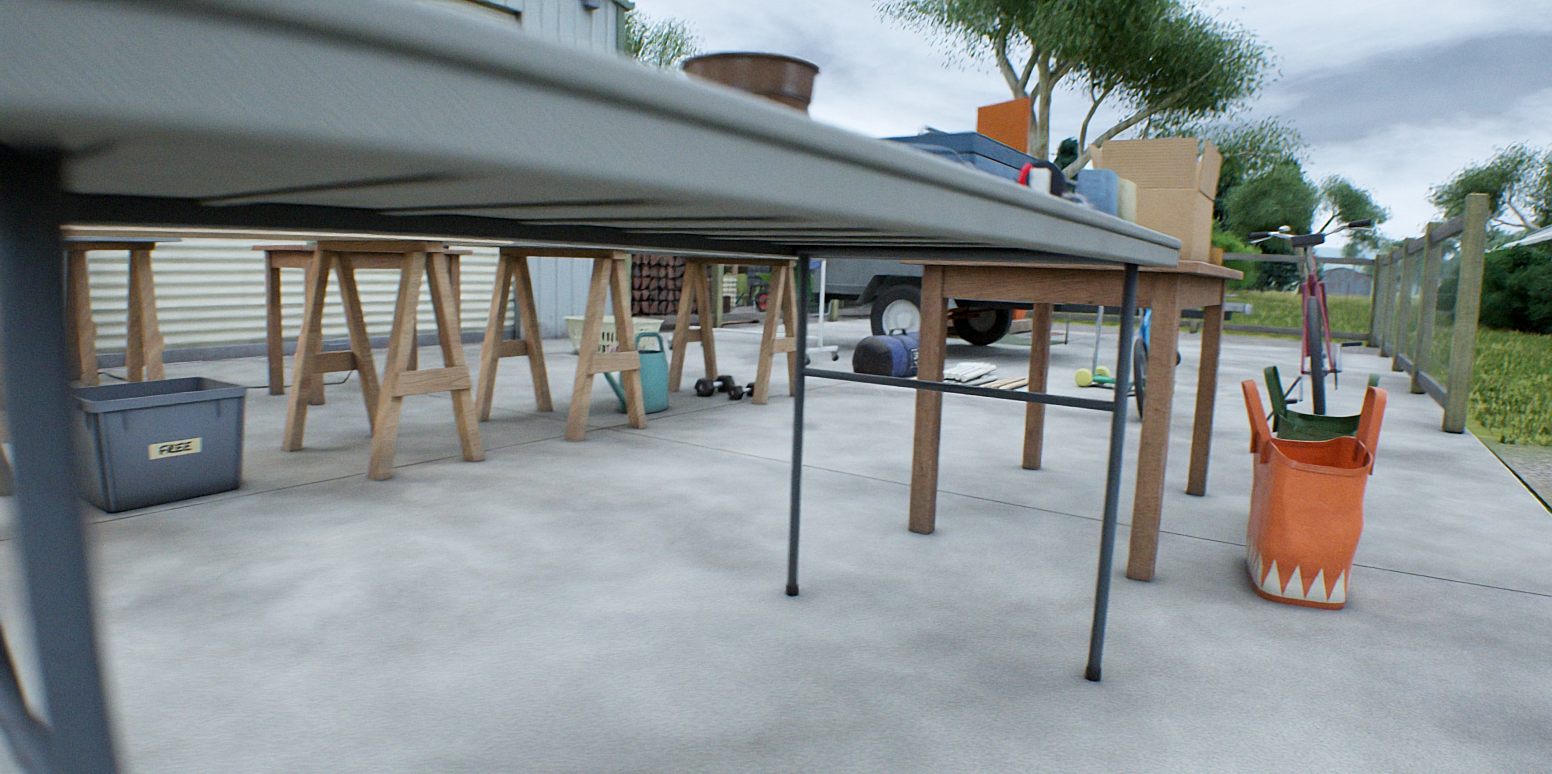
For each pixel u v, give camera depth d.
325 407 3.718
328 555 1.873
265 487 2.393
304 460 2.737
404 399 4.009
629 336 3.377
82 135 0.172
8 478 0.224
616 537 2.092
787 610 1.679
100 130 0.166
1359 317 22.937
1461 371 3.974
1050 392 5.045
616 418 3.707
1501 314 18.354
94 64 0.160
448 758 1.122
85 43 0.158
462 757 1.127
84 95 0.159
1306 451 1.993
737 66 0.901
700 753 1.169
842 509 2.406
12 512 0.225
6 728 0.309
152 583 1.635
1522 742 1.157
